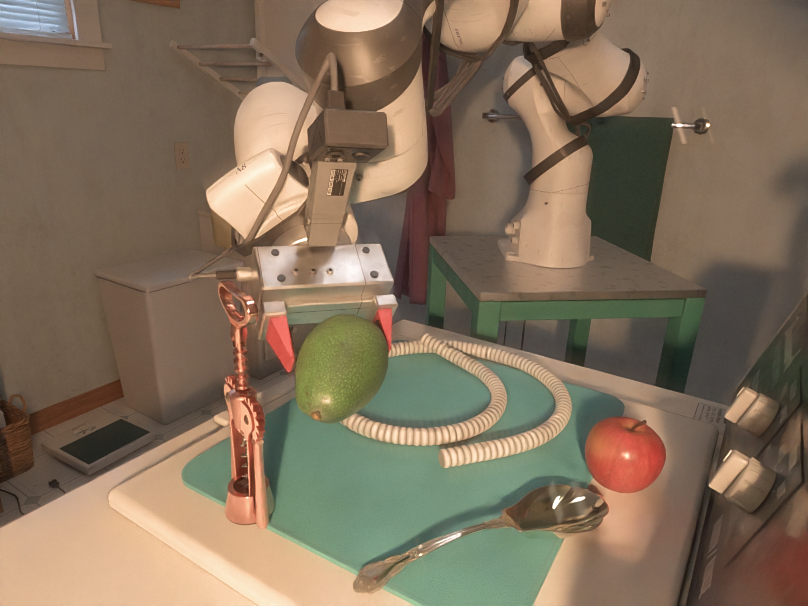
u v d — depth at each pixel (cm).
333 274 43.7
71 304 223.6
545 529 44.0
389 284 45.1
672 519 48.5
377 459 54.3
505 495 50.0
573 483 51.9
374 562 41.5
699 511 50.5
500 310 96.6
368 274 44.7
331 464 53.3
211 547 43.6
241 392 43.2
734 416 48.9
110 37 214.4
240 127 51.8
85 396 235.3
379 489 50.1
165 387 224.7
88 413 236.7
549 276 105.2
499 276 104.0
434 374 71.7
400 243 240.4
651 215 188.8
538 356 84.4
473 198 232.5
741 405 48.4
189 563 44.9
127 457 209.4
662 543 45.7
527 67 104.5
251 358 268.9
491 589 40.3
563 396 63.8
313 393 35.8
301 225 44.9
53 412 225.4
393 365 73.7
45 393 222.4
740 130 177.3
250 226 45.2
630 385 76.6
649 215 189.1
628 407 66.4
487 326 96.9
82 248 222.5
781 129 171.6
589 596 40.5
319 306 43.9
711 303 194.6
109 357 242.0
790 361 53.2
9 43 186.6
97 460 198.8
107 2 210.9
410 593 39.7
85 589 42.2
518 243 116.0
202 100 253.3
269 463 53.1
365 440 57.2
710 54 176.3
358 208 265.5
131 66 223.4
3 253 199.6
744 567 34.2
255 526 45.9
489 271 106.8
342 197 42.0
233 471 48.0
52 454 205.3
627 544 45.5
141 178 236.9
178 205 254.4
